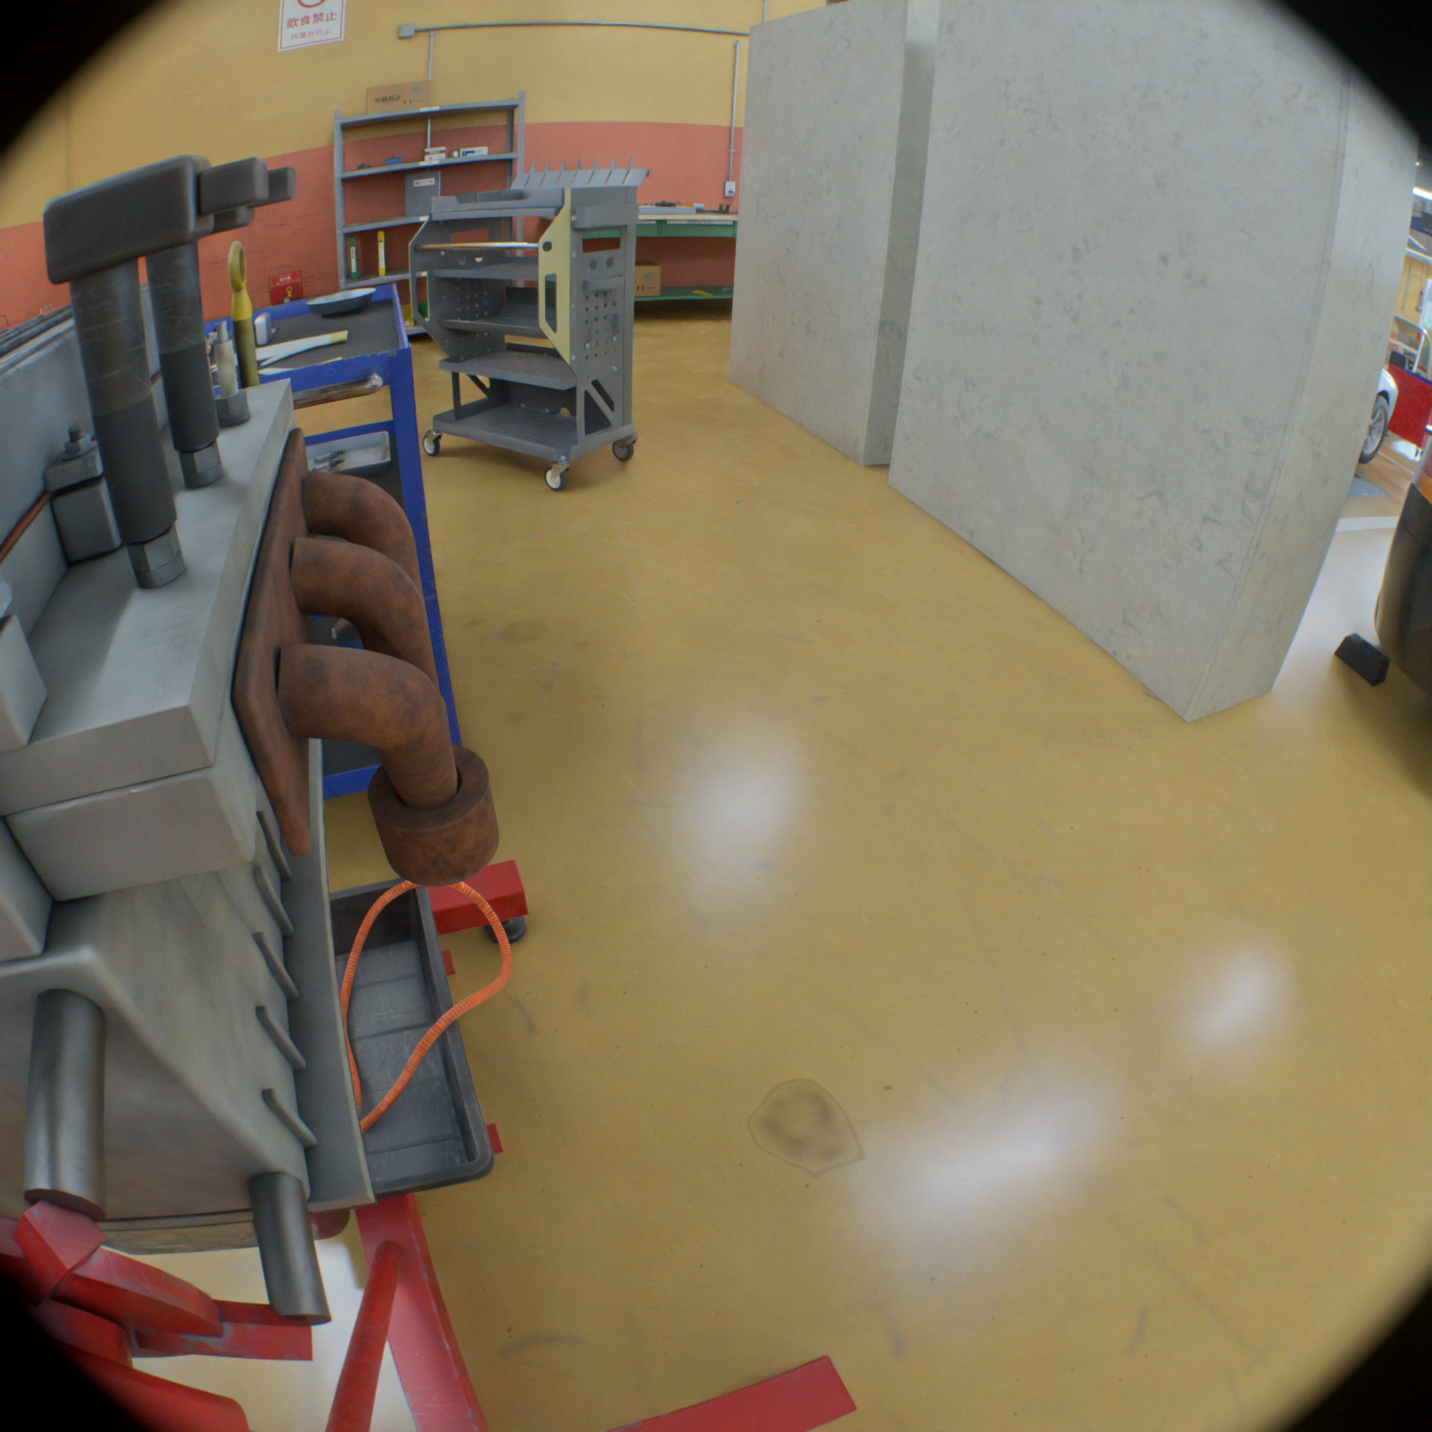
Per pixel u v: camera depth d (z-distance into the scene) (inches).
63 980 6.58
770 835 57.67
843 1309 31.68
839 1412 24.00
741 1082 42.33
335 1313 28.68
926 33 76.42
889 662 75.76
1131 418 68.72
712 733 66.26
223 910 11.53
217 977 10.79
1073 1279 31.95
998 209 75.45
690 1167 38.03
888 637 79.24
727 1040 44.49
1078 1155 38.04
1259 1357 25.54
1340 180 37.49
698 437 123.26
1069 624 84.11
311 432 127.02
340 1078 13.59
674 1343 30.05
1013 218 73.92
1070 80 57.90
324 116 144.98
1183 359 60.41
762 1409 24.18
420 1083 35.40
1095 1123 39.60
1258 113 41.23
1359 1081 39.00
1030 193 70.12
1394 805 62.06
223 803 7.24
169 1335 6.82
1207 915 52.03
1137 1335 28.59
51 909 6.89
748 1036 44.77
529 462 112.54
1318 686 78.67
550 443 105.37
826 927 51.37
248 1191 10.48
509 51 152.60
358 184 161.41
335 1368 26.19
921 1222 35.49
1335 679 80.39
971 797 61.64
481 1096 40.33
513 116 164.93
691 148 188.82
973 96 71.12
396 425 37.18
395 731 10.68
